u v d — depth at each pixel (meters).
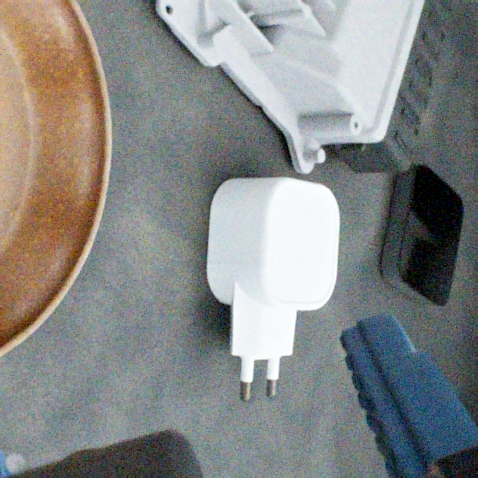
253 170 0.432
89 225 0.321
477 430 0.126
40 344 0.336
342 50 0.413
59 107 0.325
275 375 0.419
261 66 0.417
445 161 0.588
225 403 0.420
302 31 0.410
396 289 0.541
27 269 0.314
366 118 0.431
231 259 0.399
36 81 0.321
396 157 0.456
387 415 0.138
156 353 0.384
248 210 0.395
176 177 0.391
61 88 0.323
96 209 0.322
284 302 0.399
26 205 0.322
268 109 0.427
